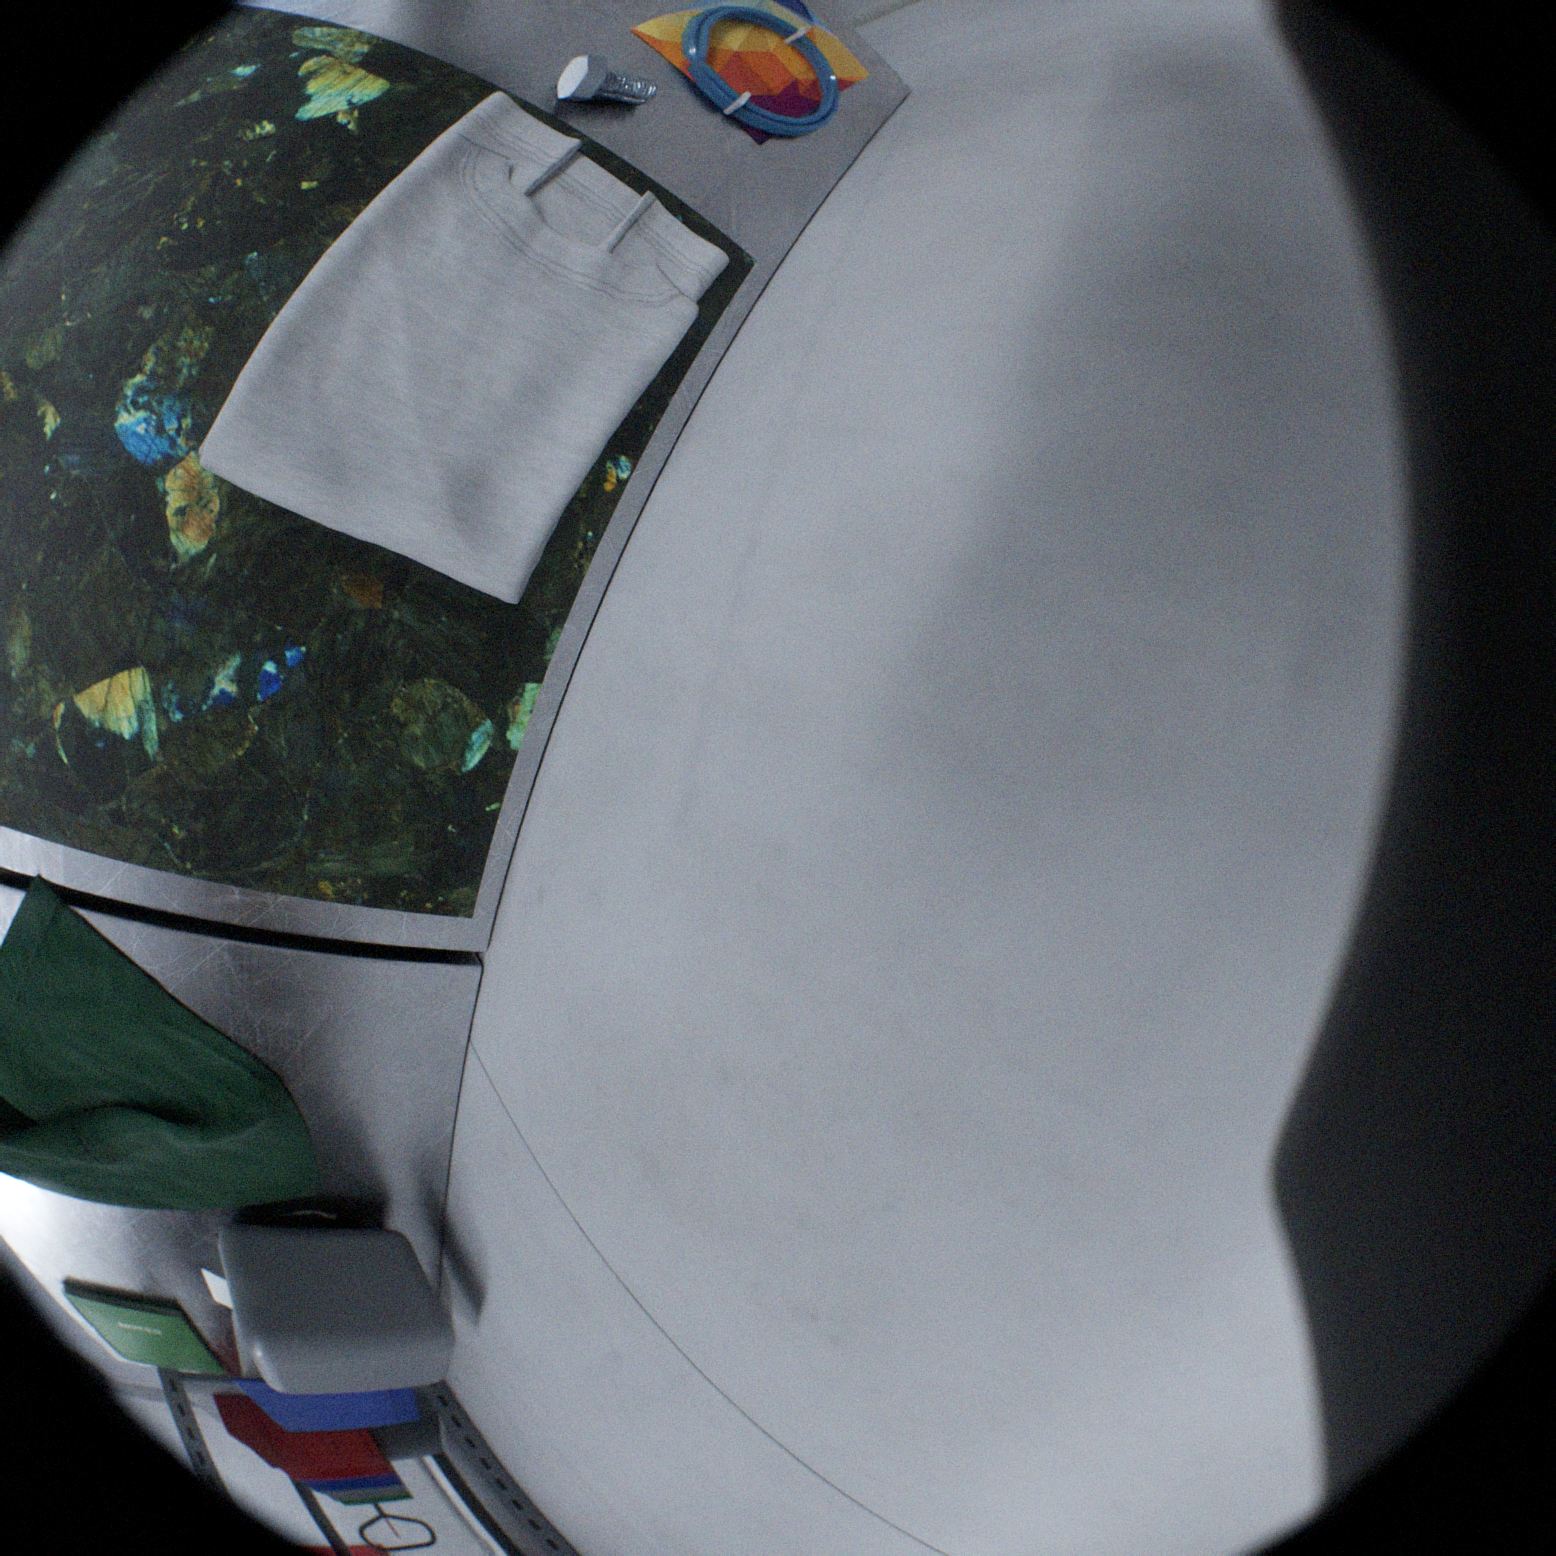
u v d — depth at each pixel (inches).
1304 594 3.84
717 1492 4.57
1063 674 5.43
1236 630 4.30
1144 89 4.77
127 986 5.64
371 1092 10.56
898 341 7.85
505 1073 11.00
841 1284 5.15
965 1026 5.29
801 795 7.26
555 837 10.96
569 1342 8.10
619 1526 5.26
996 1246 4.29
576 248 7.71
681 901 8.25
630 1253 7.47
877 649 6.97
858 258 9.12
